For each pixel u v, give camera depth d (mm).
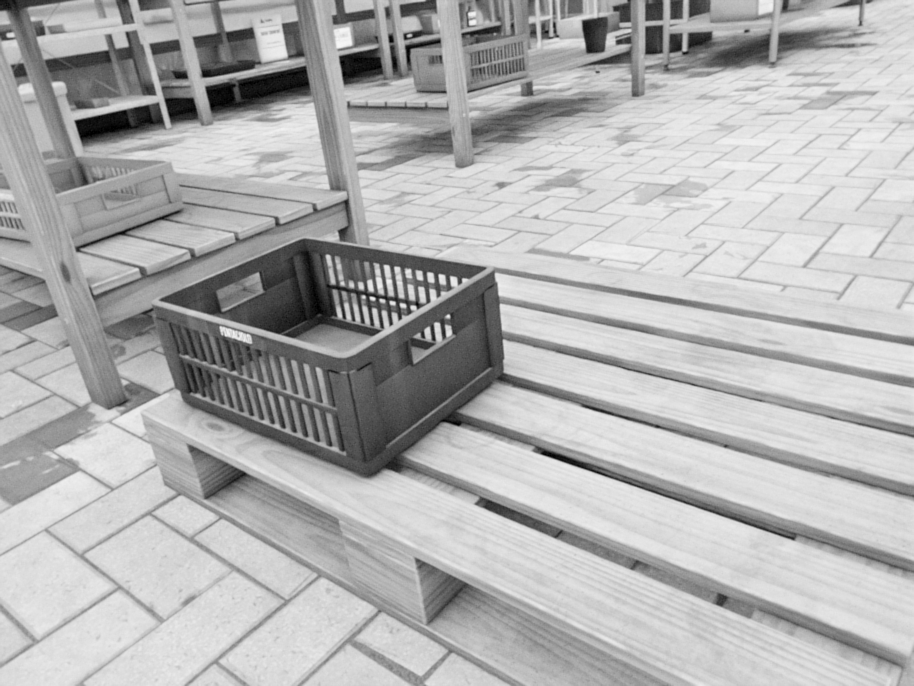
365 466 898
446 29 2698
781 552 725
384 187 2785
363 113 3153
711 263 1770
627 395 1015
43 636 930
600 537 780
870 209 1978
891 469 816
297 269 1256
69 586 1004
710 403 974
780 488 809
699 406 971
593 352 1143
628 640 652
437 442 964
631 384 1039
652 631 657
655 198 2294
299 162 3369
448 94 2812
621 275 1397
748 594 688
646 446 905
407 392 930
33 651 906
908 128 2693
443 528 812
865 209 1982
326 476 923
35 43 2546
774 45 4200
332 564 958
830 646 645
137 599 972
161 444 1126
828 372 1009
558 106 3923
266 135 4141
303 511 1064
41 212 1276
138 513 1135
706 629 653
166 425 1084
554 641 810
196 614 931
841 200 2071
